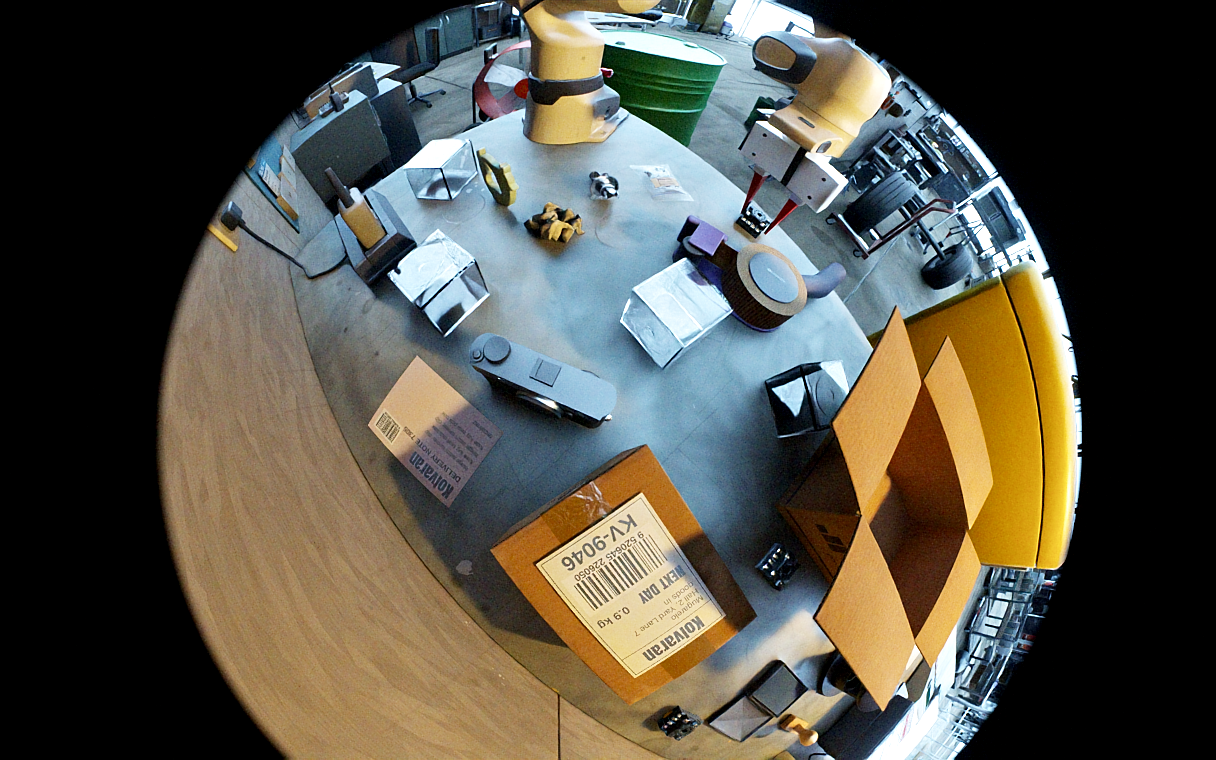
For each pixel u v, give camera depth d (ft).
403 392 1.070
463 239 1.159
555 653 1.068
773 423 1.281
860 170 5.368
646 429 1.197
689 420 1.225
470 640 0.925
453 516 1.067
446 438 1.082
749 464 1.247
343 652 0.408
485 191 1.194
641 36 1.837
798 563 1.147
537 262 1.196
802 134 0.614
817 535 1.080
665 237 1.294
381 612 0.640
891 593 0.764
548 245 1.210
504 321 1.156
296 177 1.286
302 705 0.196
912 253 6.183
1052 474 0.648
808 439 1.304
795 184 0.960
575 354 1.184
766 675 1.160
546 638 1.070
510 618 1.059
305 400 0.844
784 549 1.175
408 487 1.048
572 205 1.246
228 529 0.265
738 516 1.221
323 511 0.670
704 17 5.893
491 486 1.099
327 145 1.473
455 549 1.055
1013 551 1.086
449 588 1.035
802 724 1.123
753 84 6.344
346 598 0.548
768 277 1.136
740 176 5.080
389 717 0.370
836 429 0.696
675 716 1.051
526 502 1.112
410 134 3.125
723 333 1.283
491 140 1.229
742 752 1.120
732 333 1.290
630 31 1.842
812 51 0.301
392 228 0.936
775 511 1.248
